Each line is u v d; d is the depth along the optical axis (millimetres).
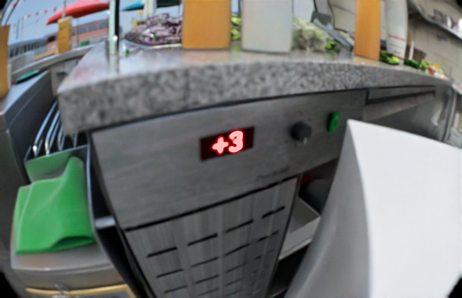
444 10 1440
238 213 353
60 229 237
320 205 581
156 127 231
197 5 269
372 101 464
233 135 281
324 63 275
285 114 310
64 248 232
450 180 168
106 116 177
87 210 290
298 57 278
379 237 124
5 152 303
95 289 234
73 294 214
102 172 218
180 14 459
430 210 136
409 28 2091
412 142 251
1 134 284
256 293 556
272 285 796
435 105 891
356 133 266
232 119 272
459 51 1519
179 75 196
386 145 241
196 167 275
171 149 249
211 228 338
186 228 313
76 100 157
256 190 414
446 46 1752
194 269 366
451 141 1836
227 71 217
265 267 536
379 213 144
